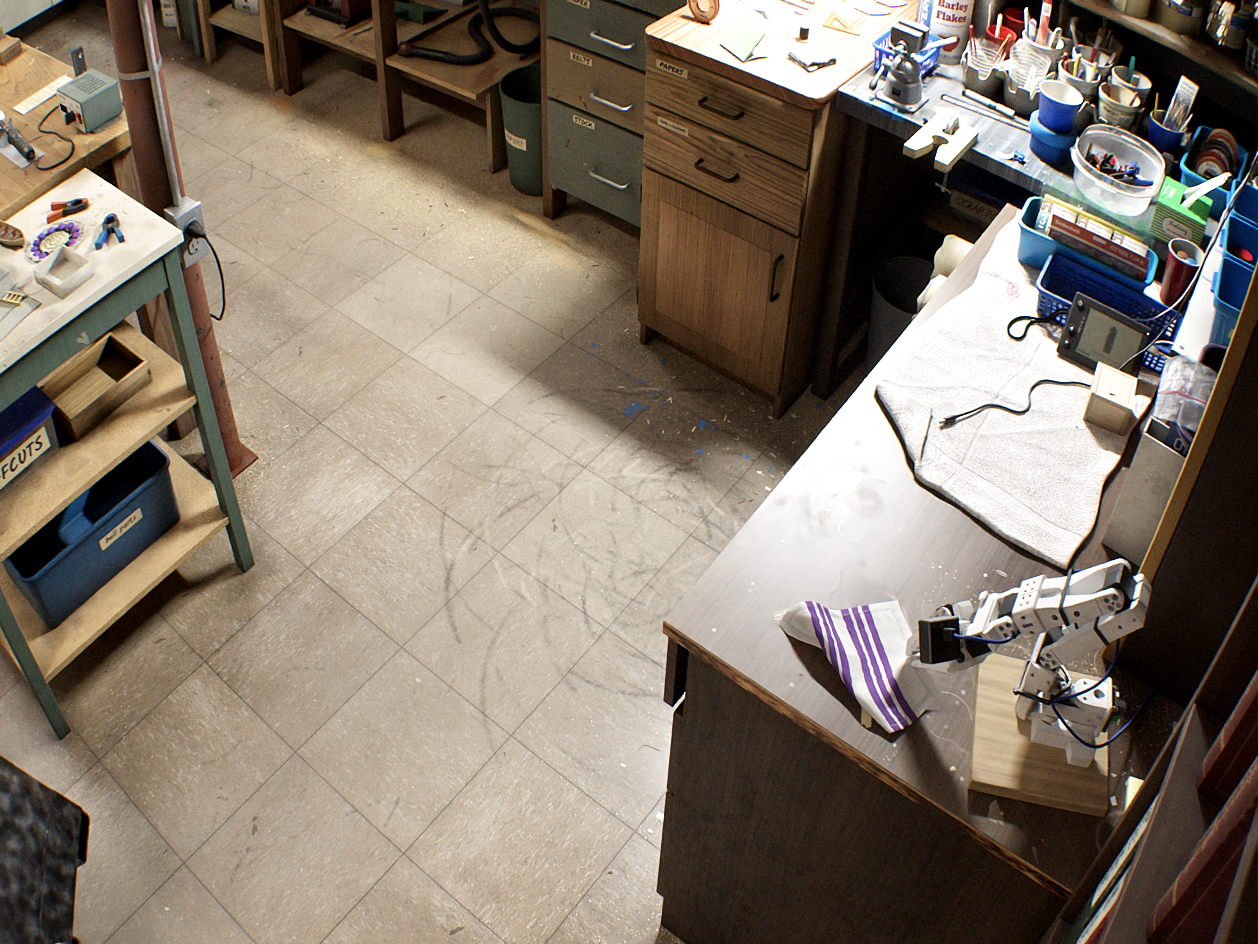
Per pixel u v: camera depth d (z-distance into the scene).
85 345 1.759
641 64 2.718
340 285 3.046
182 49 4.162
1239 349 0.991
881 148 2.570
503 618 2.297
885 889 1.358
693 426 2.690
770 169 2.312
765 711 1.329
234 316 2.954
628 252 3.166
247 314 2.959
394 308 2.977
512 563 2.395
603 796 2.028
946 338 1.719
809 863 1.443
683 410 2.727
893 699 1.264
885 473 1.524
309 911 1.848
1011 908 1.208
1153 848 0.727
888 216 2.806
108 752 2.035
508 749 2.090
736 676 1.309
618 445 2.641
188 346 1.966
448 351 2.859
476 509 2.496
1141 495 1.361
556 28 2.833
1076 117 2.112
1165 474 1.318
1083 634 1.086
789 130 2.227
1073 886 1.107
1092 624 1.081
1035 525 1.452
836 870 1.409
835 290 2.560
